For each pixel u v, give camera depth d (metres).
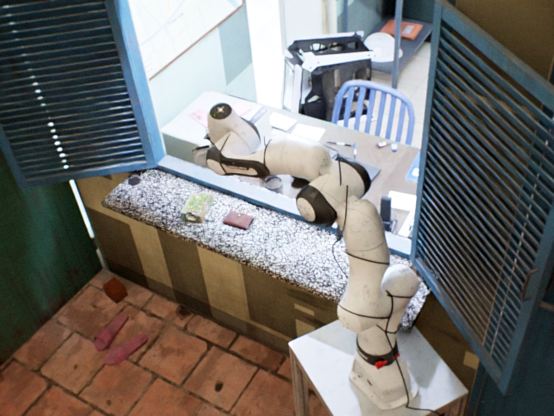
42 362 3.224
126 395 3.051
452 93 1.749
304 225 2.427
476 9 1.568
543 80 1.303
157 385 3.076
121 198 2.622
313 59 3.979
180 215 2.521
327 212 1.640
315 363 2.047
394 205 2.738
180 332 3.289
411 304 2.125
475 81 1.524
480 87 1.511
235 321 3.212
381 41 4.542
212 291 3.145
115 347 3.181
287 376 3.056
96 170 2.661
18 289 3.140
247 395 3.000
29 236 3.088
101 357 3.217
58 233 3.245
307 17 4.595
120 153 2.625
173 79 3.018
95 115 2.502
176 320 3.346
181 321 3.338
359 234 1.643
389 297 1.745
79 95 2.429
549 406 2.353
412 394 1.942
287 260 2.307
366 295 1.709
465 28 1.499
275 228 2.428
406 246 2.271
